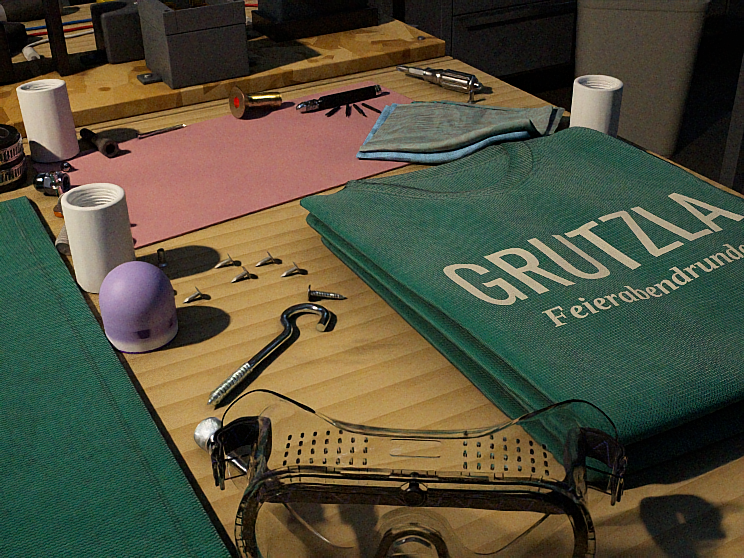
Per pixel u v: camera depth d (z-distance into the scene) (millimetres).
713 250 609
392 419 520
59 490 468
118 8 1005
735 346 528
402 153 816
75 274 645
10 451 494
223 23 937
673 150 2944
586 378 487
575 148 761
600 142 762
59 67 978
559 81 3596
